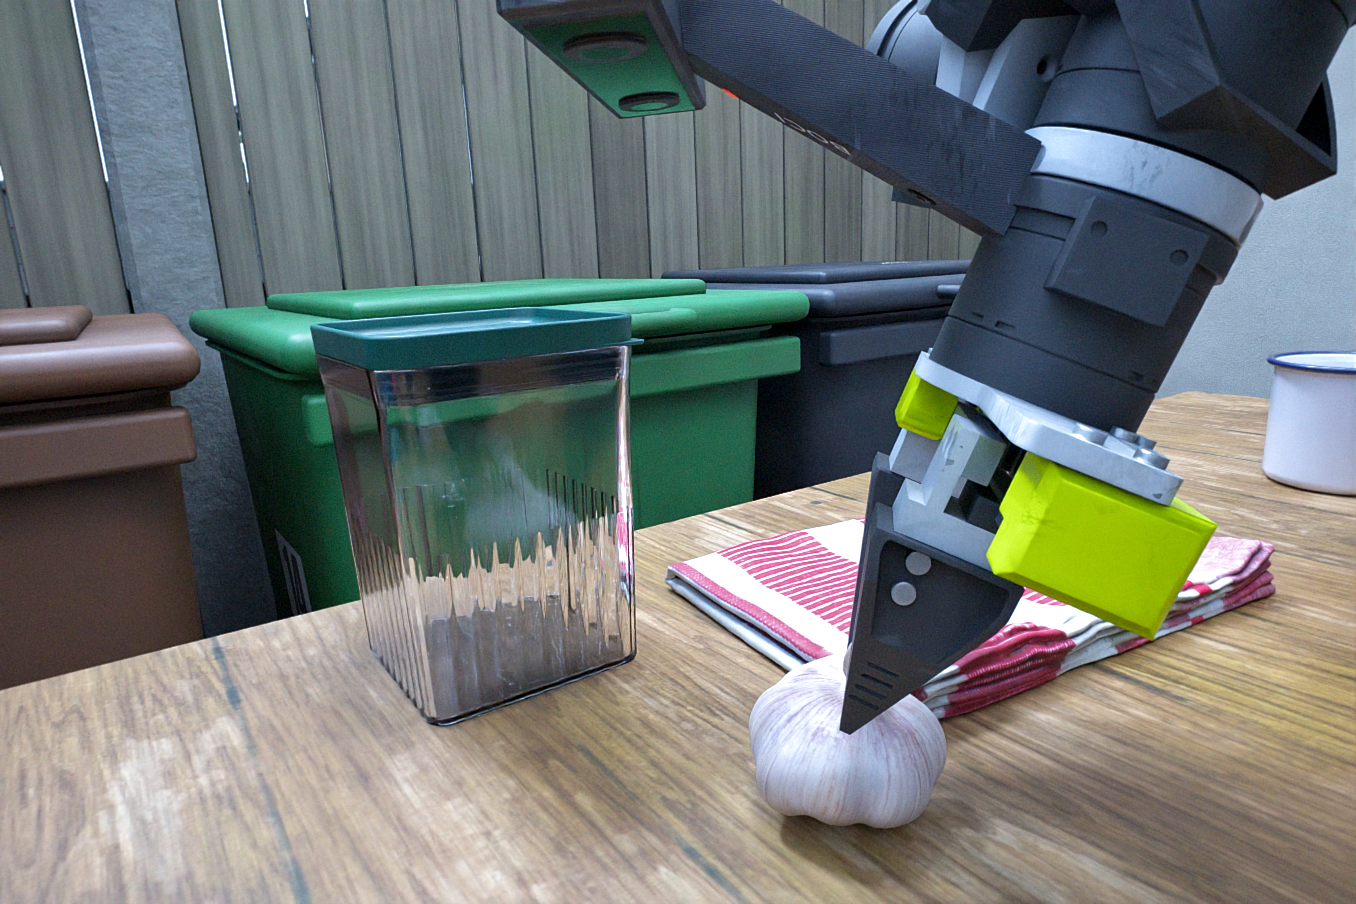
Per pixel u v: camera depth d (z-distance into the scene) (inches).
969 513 7.34
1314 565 16.40
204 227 41.51
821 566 16.07
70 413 21.76
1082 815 9.62
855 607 10.42
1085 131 7.35
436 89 47.40
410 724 12.09
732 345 31.79
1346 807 9.57
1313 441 20.57
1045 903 8.37
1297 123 7.34
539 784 10.60
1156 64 6.85
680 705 12.30
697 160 57.72
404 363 10.51
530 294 29.80
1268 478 22.18
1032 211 7.72
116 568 23.09
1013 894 8.51
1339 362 22.31
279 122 43.37
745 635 14.04
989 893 8.53
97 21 37.83
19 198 38.09
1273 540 17.79
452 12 47.15
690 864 9.11
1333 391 20.07
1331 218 58.17
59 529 22.19
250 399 33.15
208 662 14.26
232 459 44.01
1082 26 7.77
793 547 17.06
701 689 12.72
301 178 44.38
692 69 8.60
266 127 43.08
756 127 60.03
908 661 7.81
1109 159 7.21
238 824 10.07
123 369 21.07
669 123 55.93
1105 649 13.11
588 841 9.53
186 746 11.77
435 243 48.86
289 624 15.65
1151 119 7.09
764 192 61.42
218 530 44.23
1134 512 5.62
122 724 12.41
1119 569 5.71
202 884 9.11
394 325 14.01
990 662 11.74
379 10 45.03
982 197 7.88
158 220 40.40
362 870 9.22
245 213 43.20
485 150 49.42
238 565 45.07
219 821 10.14
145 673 13.97
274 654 14.46
